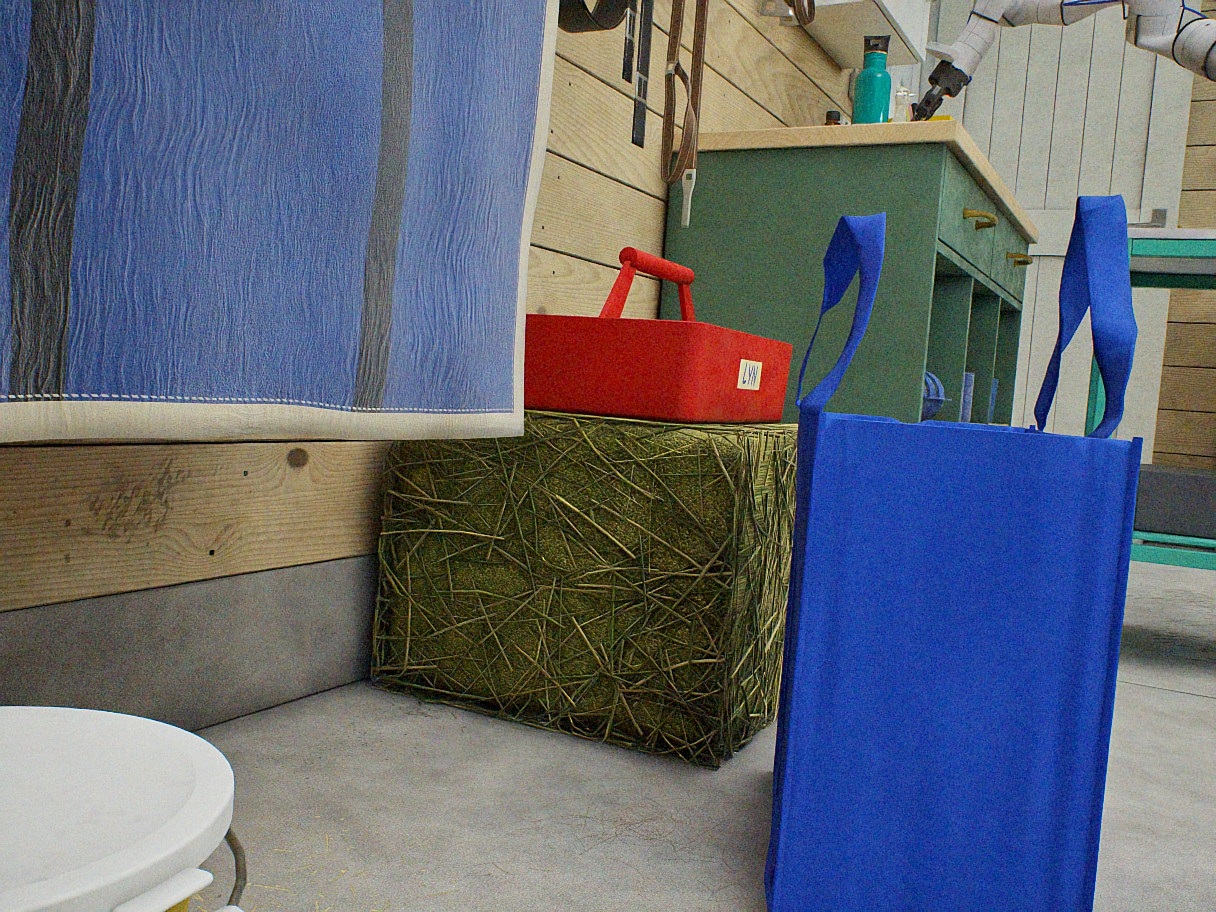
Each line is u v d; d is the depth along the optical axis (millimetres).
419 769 1058
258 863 836
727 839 947
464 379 900
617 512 1161
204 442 1095
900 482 777
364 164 767
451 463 1251
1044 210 3523
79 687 989
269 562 1183
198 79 647
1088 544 754
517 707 1225
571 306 1704
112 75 594
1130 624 2098
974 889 777
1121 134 3427
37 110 560
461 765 1077
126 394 621
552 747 1150
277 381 726
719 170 1900
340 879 820
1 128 547
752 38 2253
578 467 1181
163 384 639
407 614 1289
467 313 898
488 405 936
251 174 690
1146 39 2107
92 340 602
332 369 765
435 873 842
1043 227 3526
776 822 978
